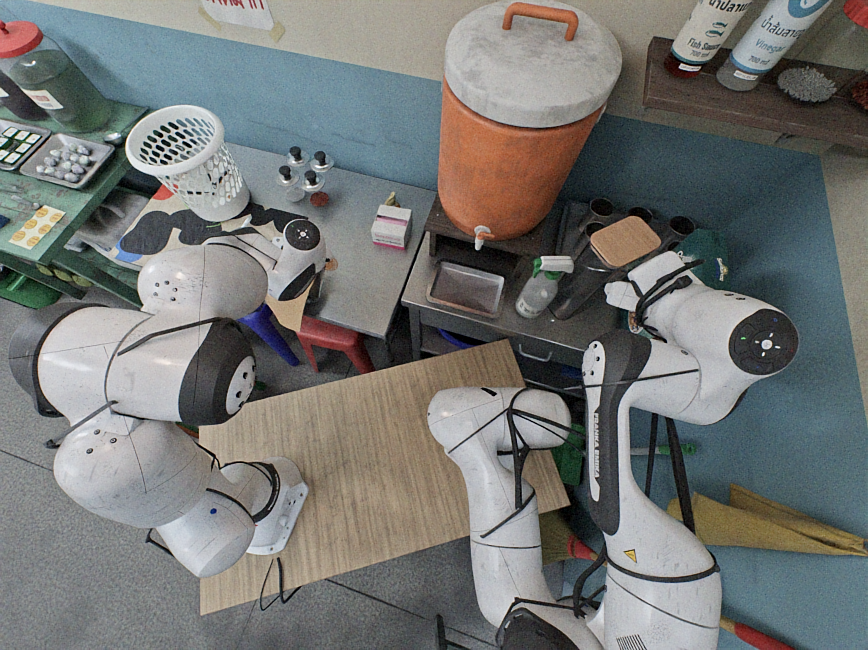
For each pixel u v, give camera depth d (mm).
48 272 1612
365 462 887
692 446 836
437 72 877
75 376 309
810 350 681
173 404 327
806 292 723
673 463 510
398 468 881
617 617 383
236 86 1108
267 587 787
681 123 812
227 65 1047
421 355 1635
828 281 685
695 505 743
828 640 530
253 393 1688
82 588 1390
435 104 957
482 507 514
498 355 995
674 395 408
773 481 679
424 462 886
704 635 344
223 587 788
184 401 325
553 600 466
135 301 1404
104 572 1410
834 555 552
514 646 395
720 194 941
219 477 566
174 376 323
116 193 1397
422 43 827
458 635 1324
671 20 658
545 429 550
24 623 1348
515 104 544
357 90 991
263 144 1315
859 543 492
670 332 455
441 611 1353
